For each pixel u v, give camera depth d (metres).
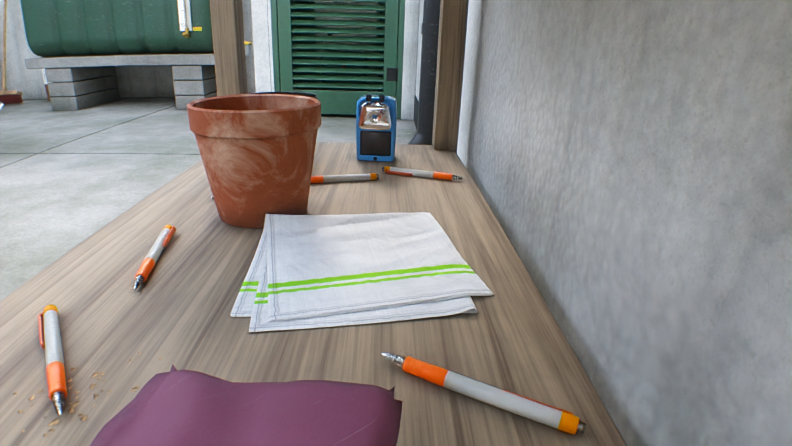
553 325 0.360
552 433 0.256
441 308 0.376
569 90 0.430
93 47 2.811
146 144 2.026
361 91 2.769
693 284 0.244
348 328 0.349
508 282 0.425
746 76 0.203
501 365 0.313
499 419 0.266
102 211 1.237
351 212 0.581
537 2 0.522
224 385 0.091
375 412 0.084
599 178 0.366
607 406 0.336
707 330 0.230
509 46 0.647
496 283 0.422
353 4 2.866
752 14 0.196
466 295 0.392
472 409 0.274
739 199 0.210
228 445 0.076
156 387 0.091
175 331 0.334
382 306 0.374
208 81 3.045
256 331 0.337
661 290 0.275
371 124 0.763
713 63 0.227
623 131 0.327
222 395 0.087
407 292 0.394
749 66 0.201
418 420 0.264
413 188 0.684
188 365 0.299
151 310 0.358
